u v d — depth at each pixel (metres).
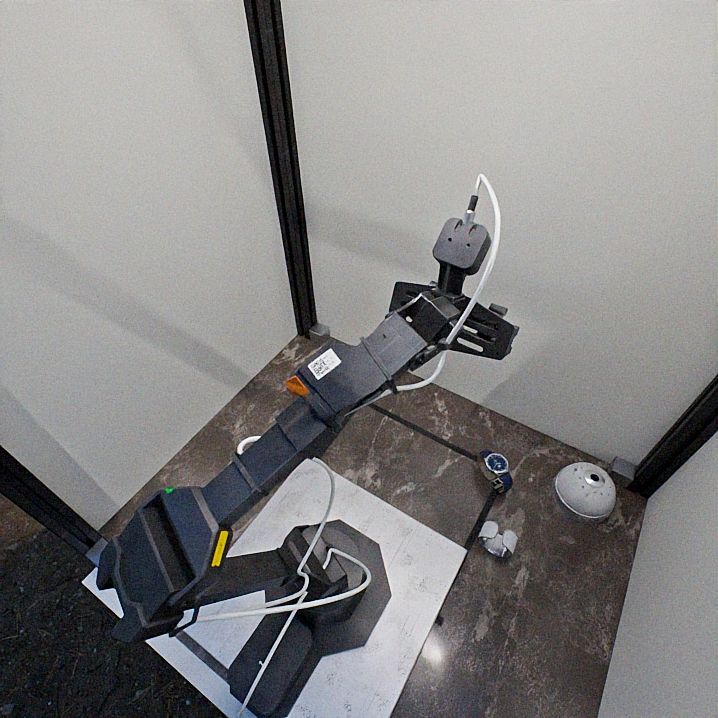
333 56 0.702
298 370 0.435
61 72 0.521
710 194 0.554
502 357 0.500
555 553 0.822
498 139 0.648
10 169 0.516
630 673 0.628
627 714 0.584
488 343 0.505
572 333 0.787
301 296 1.080
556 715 0.670
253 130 0.798
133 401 0.808
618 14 0.496
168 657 0.727
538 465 0.939
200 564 0.395
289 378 1.101
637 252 0.643
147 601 0.400
